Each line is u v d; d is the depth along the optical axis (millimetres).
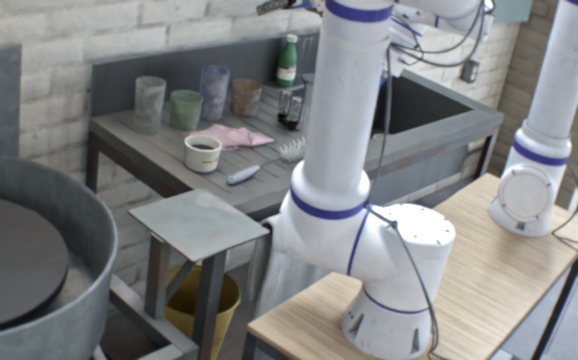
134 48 2132
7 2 1763
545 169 1886
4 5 1764
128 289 1700
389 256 1487
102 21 2006
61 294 1617
